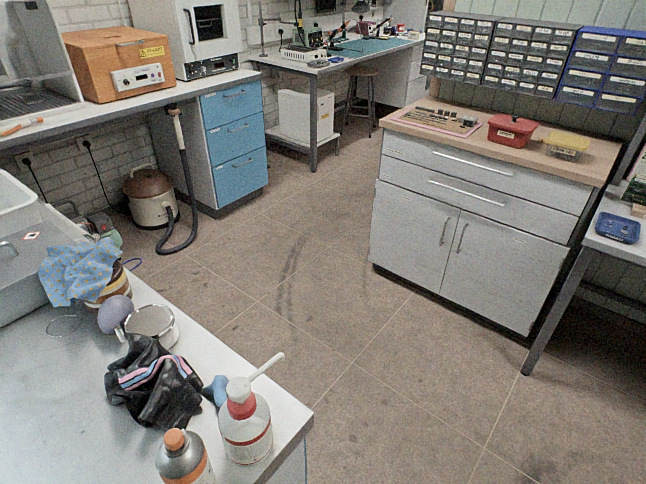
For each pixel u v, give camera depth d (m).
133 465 0.545
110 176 2.567
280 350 1.804
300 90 3.149
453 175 1.643
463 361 1.775
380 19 4.158
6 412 0.603
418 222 1.865
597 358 1.802
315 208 2.788
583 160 1.423
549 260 1.555
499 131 1.501
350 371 1.722
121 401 0.608
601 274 1.904
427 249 1.906
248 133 2.501
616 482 1.381
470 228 1.707
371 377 1.700
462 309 2.021
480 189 1.597
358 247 2.435
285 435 0.583
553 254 1.534
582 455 1.453
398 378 1.698
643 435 1.518
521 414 1.577
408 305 2.047
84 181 2.450
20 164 2.117
